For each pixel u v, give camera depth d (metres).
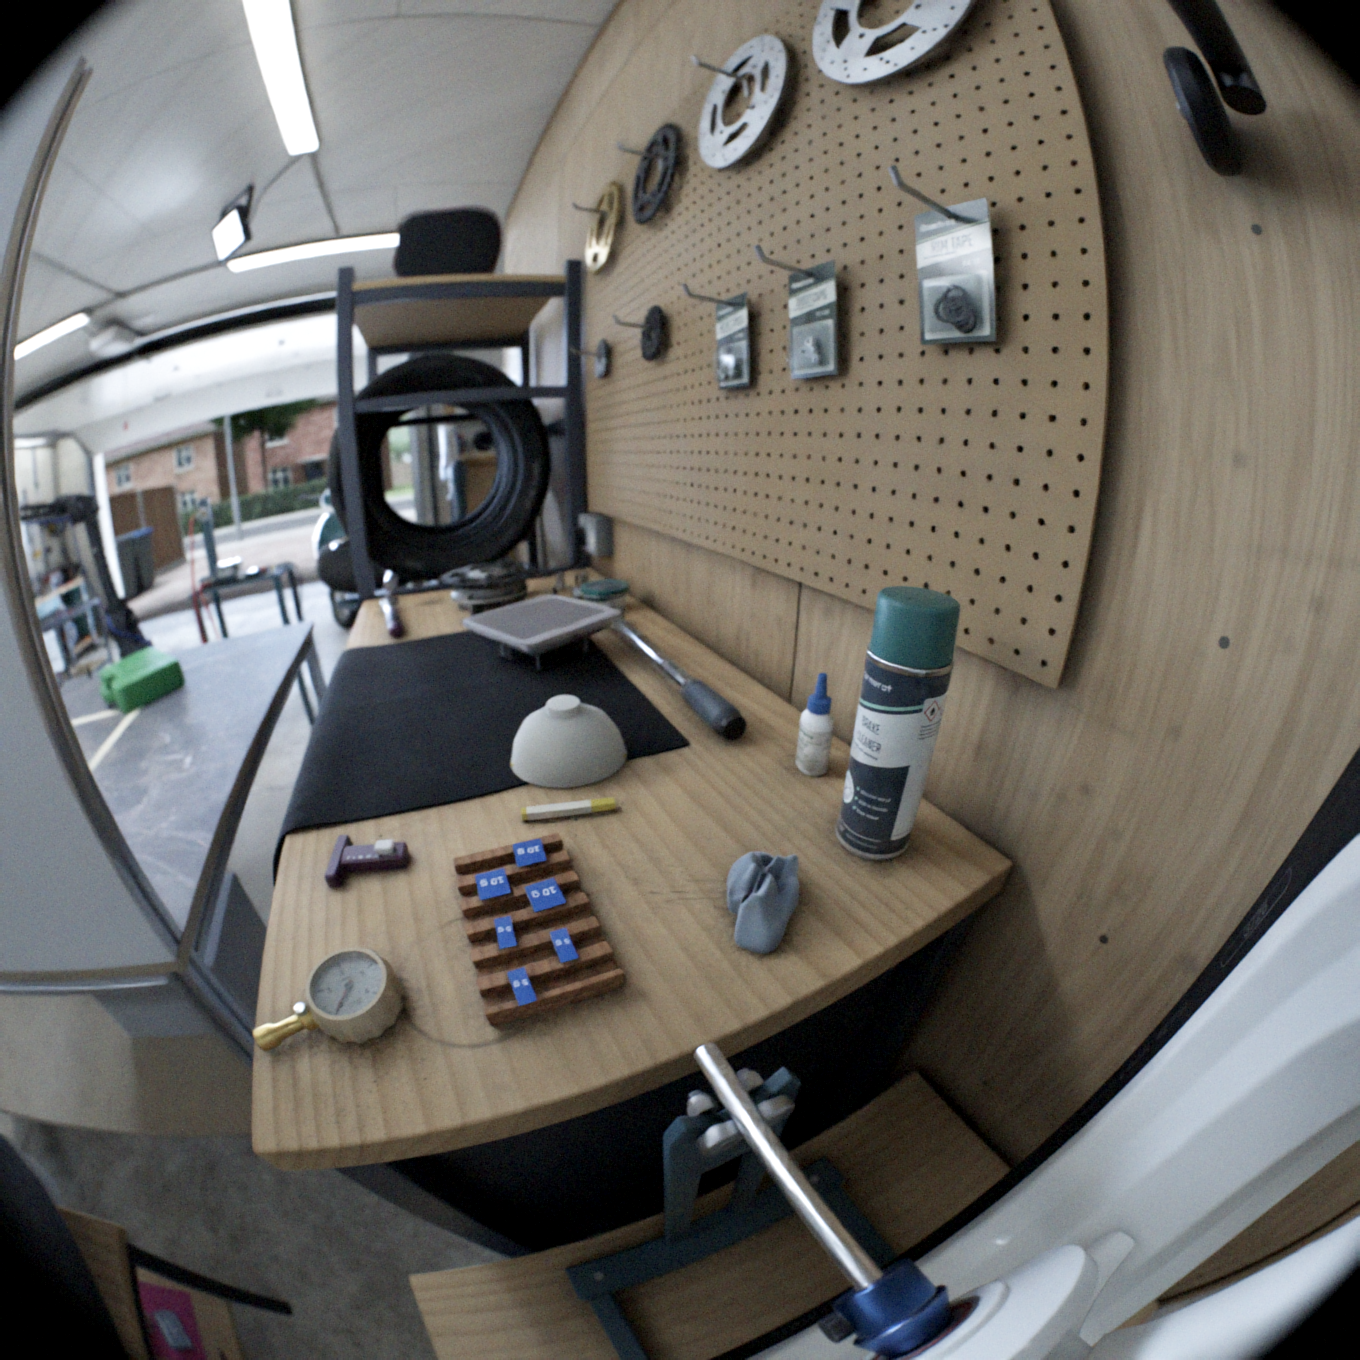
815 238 0.436
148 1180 0.355
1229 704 0.226
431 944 0.320
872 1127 0.456
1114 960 0.308
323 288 2.424
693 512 0.802
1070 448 0.287
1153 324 0.211
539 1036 0.265
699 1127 0.173
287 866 0.366
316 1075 0.209
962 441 0.368
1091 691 0.325
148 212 0.785
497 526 1.325
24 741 0.207
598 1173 0.414
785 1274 0.301
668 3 0.484
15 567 0.187
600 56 0.777
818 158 0.388
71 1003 0.507
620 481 1.062
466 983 0.295
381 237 1.901
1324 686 0.162
